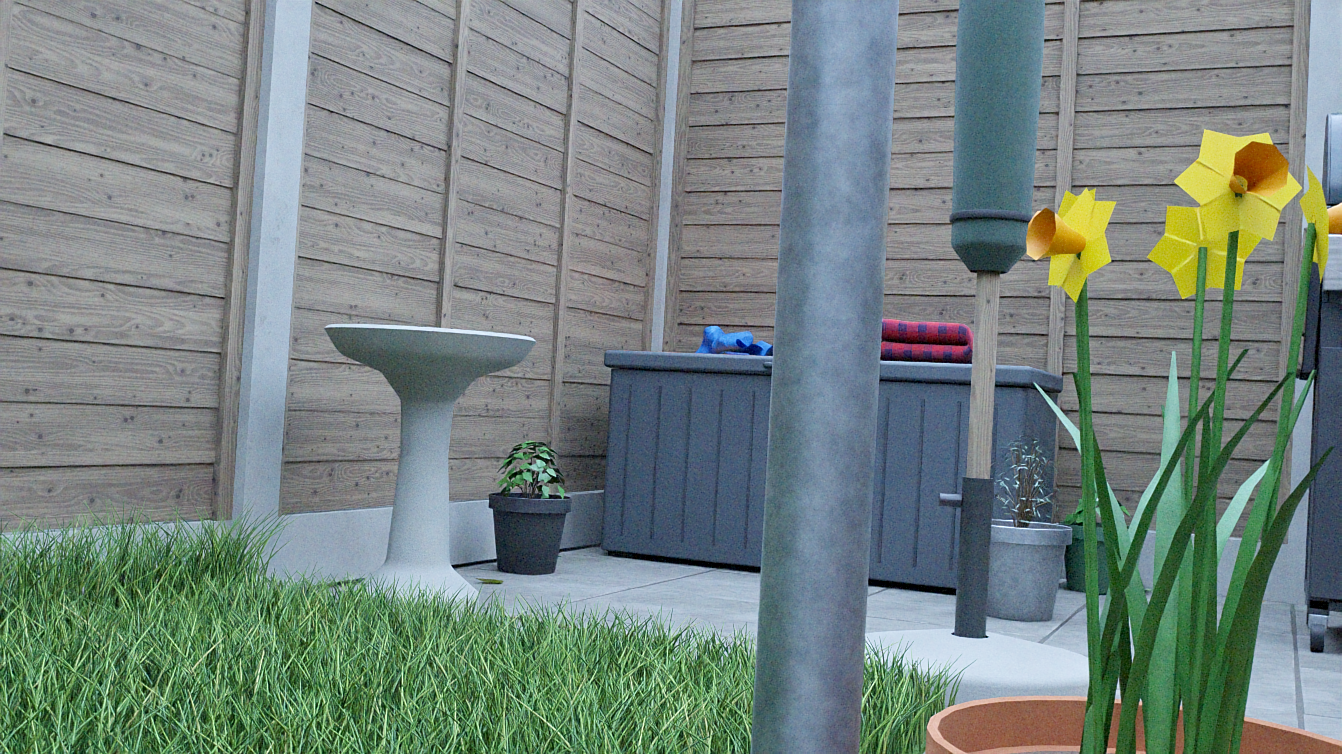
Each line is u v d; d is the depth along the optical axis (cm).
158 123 238.4
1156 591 71.6
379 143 296.5
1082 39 376.8
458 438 329.5
